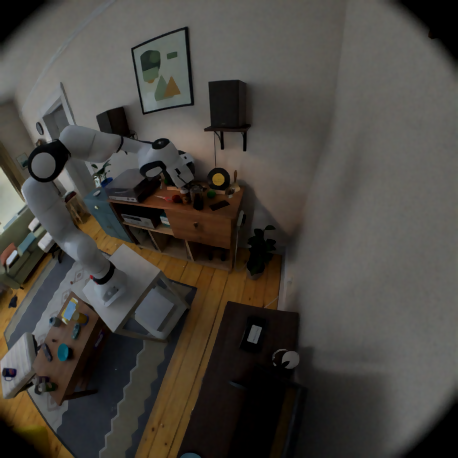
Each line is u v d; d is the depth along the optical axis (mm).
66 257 1663
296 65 469
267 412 194
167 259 1687
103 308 563
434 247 118
